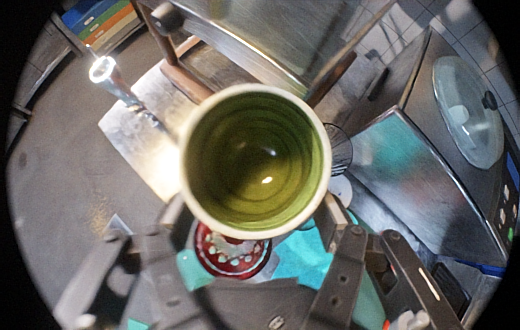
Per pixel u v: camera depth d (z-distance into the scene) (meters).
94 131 1.076
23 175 0.912
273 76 0.130
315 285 0.323
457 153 0.184
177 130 0.353
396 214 0.355
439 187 0.205
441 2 0.225
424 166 0.203
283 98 0.099
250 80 0.338
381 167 0.276
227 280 0.059
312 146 0.114
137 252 0.068
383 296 0.066
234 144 0.173
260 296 0.054
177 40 1.272
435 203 0.234
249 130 0.168
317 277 0.326
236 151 0.176
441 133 0.185
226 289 0.055
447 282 0.354
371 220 0.366
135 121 0.345
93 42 0.921
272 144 0.176
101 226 0.975
